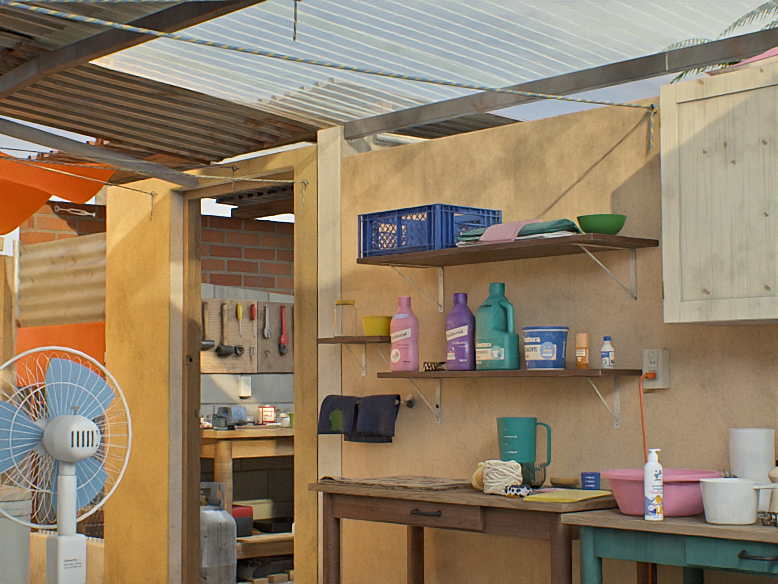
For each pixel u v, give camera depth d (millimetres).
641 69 4347
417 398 5031
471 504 4117
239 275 8505
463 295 4717
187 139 5781
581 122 4506
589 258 4459
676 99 3858
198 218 6359
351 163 5357
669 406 4205
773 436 3815
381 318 5043
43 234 7652
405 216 4682
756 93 3676
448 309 4930
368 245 4796
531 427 4463
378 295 5211
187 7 4119
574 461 4473
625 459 4320
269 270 8657
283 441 7950
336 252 5404
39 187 6234
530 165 4665
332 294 5412
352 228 5338
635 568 4275
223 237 8441
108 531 6576
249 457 8472
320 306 5464
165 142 5823
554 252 4442
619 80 4412
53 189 6228
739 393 4023
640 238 4199
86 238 6926
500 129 4775
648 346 4272
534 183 4648
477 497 4098
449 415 4905
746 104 3697
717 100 3766
